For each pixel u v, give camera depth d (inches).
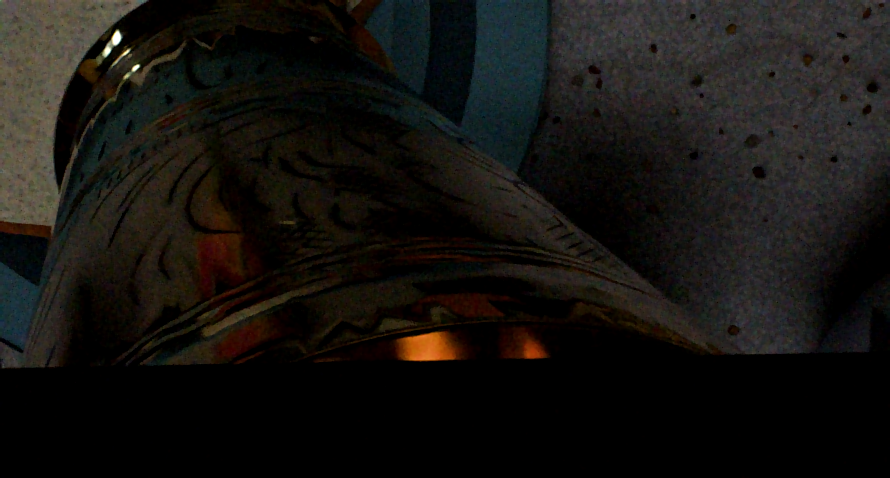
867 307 16.34
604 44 18.00
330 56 10.38
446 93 17.78
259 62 10.04
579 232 7.76
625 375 4.33
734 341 18.26
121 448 3.96
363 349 12.08
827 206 17.85
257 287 6.55
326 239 6.88
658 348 8.66
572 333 9.96
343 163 7.88
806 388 4.22
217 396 4.25
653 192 18.16
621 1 17.89
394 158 8.01
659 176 18.12
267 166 8.01
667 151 18.06
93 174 9.59
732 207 18.03
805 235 17.94
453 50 17.69
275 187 7.67
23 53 17.66
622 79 18.02
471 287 6.22
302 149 8.16
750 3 17.66
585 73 18.08
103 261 7.94
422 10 17.82
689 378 4.30
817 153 17.78
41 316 8.40
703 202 18.08
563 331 10.08
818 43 17.60
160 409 4.18
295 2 12.09
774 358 4.42
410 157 8.08
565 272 6.55
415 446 3.93
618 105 18.08
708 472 3.76
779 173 17.89
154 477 3.80
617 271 7.10
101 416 4.14
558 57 18.11
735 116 17.87
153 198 8.25
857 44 17.54
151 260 7.45
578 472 3.78
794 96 17.73
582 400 4.18
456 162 8.21
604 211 18.28
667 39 17.87
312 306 6.19
